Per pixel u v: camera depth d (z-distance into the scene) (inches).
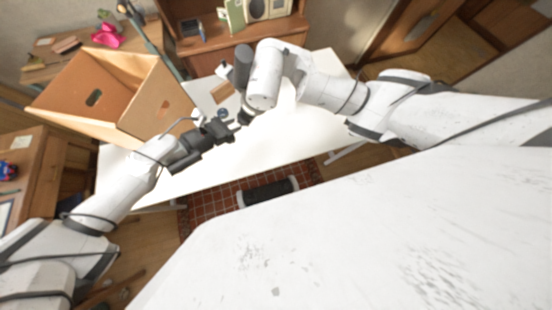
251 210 2.86
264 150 28.43
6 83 40.54
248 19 35.67
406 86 8.84
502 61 33.05
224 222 2.72
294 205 2.68
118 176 27.22
